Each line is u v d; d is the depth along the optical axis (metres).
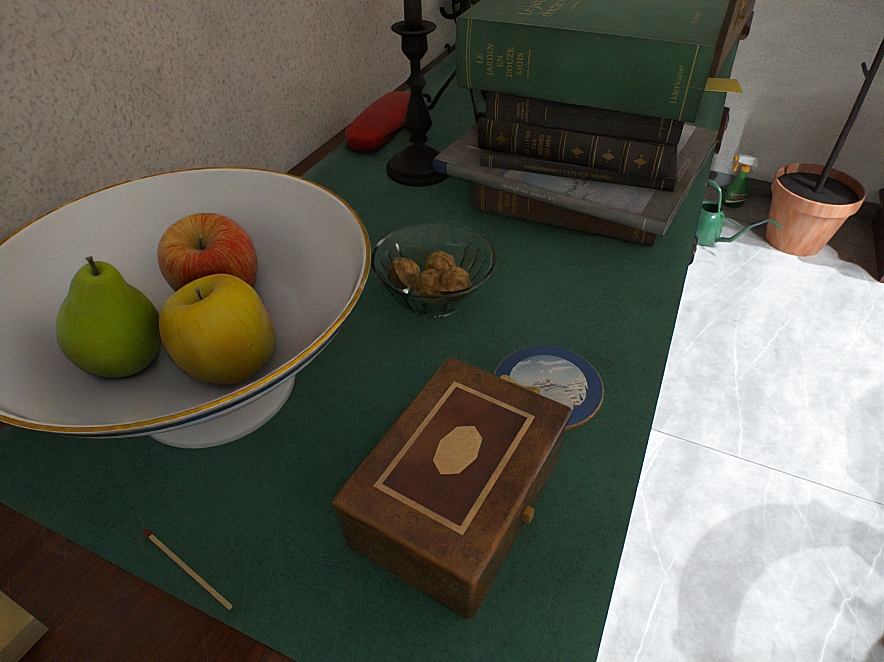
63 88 0.507
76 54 0.509
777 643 1.219
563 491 0.437
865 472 1.511
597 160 0.614
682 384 1.738
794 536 1.390
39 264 0.471
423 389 0.420
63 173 0.530
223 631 0.370
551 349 0.536
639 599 1.292
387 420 0.488
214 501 0.435
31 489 0.444
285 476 0.450
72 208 0.494
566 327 0.564
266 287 0.517
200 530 0.419
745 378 1.751
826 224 2.043
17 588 0.391
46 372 0.424
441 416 0.401
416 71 0.693
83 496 0.439
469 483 0.363
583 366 0.520
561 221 0.676
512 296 0.599
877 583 1.304
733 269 2.128
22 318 0.442
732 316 1.948
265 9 0.698
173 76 0.608
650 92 0.535
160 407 0.418
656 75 0.523
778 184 2.081
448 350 0.546
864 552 1.357
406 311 0.585
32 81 0.482
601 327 0.563
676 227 0.683
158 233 0.530
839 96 2.131
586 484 0.441
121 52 0.547
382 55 0.964
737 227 2.320
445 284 0.539
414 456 0.378
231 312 0.398
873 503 1.447
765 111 2.271
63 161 0.527
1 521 0.427
